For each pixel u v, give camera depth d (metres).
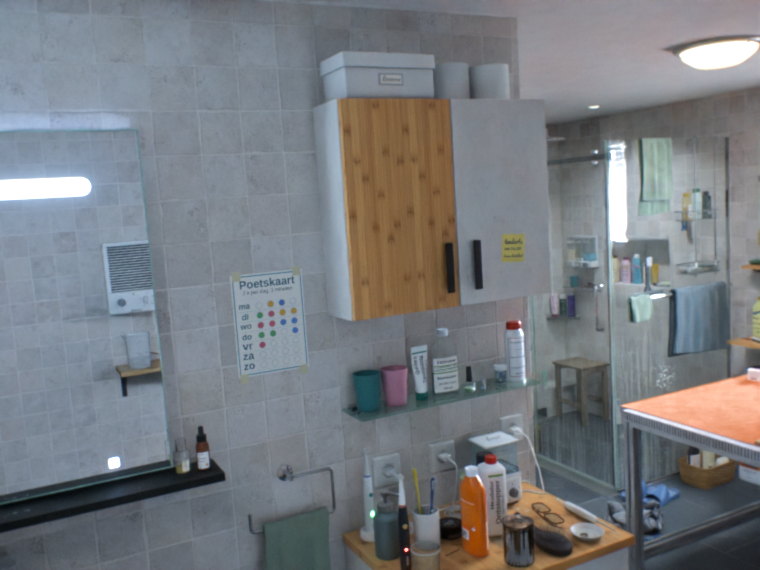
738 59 2.717
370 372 1.946
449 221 1.869
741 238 4.317
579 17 2.194
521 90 3.679
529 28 2.297
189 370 1.763
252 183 1.800
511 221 1.959
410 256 1.825
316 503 1.944
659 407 2.924
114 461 1.668
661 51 2.849
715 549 3.441
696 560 3.352
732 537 3.544
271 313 1.844
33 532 1.630
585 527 1.900
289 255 1.858
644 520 3.633
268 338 1.846
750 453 2.426
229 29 1.746
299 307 1.878
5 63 1.537
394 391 1.923
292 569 1.855
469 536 1.815
